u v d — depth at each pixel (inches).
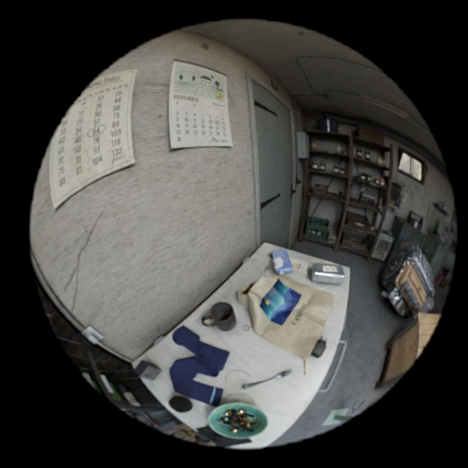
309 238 89.13
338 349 30.00
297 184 67.52
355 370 18.27
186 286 23.03
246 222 34.85
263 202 39.60
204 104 15.10
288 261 27.54
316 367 10.07
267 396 7.71
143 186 13.36
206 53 7.88
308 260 28.96
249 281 25.62
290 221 69.47
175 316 21.65
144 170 12.77
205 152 19.46
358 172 61.81
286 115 40.28
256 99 24.25
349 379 16.10
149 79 6.02
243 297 20.64
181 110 12.78
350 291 52.00
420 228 33.39
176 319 21.94
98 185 8.23
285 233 66.49
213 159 21.25
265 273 27.09
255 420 4.00
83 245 7.65
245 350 14.26
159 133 12.30
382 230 59.21
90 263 8.58
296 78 24.30
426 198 25.62
